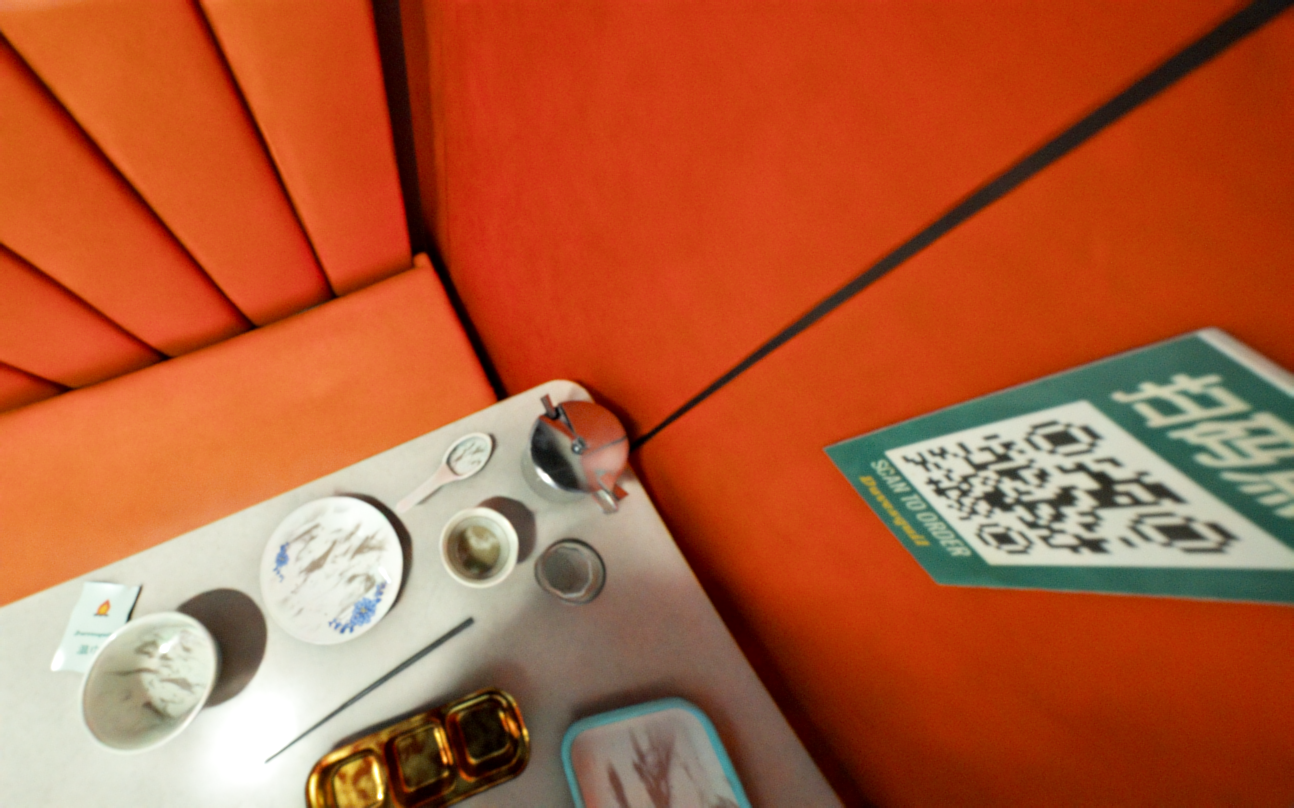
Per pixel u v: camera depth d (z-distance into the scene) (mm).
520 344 743
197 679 433
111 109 537
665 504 503
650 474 507
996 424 219
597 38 351
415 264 926
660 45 305
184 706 425
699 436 400
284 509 482
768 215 273
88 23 487
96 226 627
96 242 644
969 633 276
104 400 852
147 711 423
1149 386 187
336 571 456
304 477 799
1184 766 238
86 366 836
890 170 222
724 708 419
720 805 399
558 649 435
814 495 318
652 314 394
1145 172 176
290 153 633
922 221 218
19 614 467
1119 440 196
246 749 426
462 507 474
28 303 696
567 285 515
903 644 314
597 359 515
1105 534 211
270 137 612
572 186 437
